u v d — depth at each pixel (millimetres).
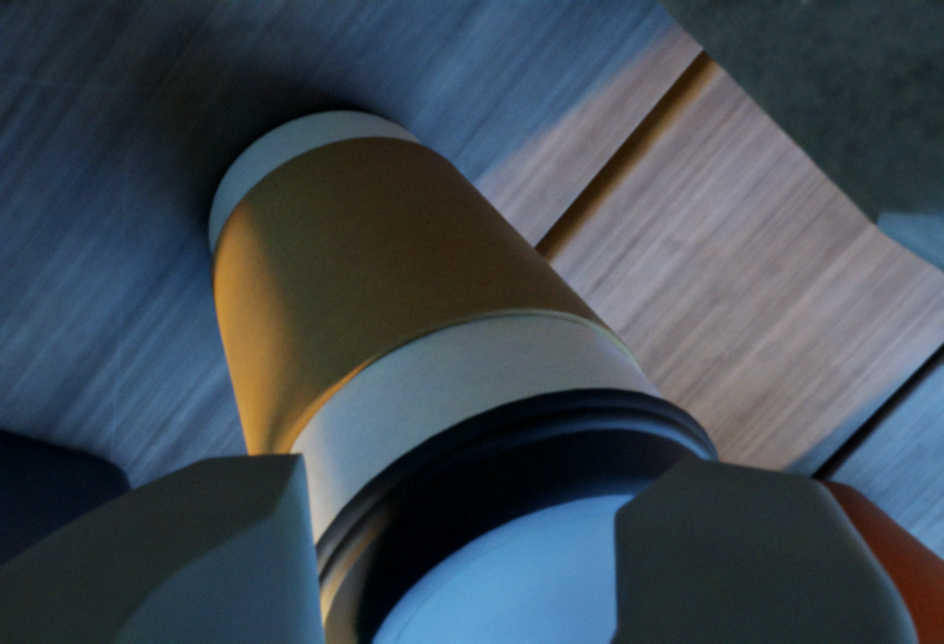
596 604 214
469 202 248
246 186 262
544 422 198
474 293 220
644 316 341
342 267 230
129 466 310
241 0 253
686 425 213
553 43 283
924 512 441
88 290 279
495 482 194
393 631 199
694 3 180
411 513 196
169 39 253
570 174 306
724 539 145
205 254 284
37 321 279
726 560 139
